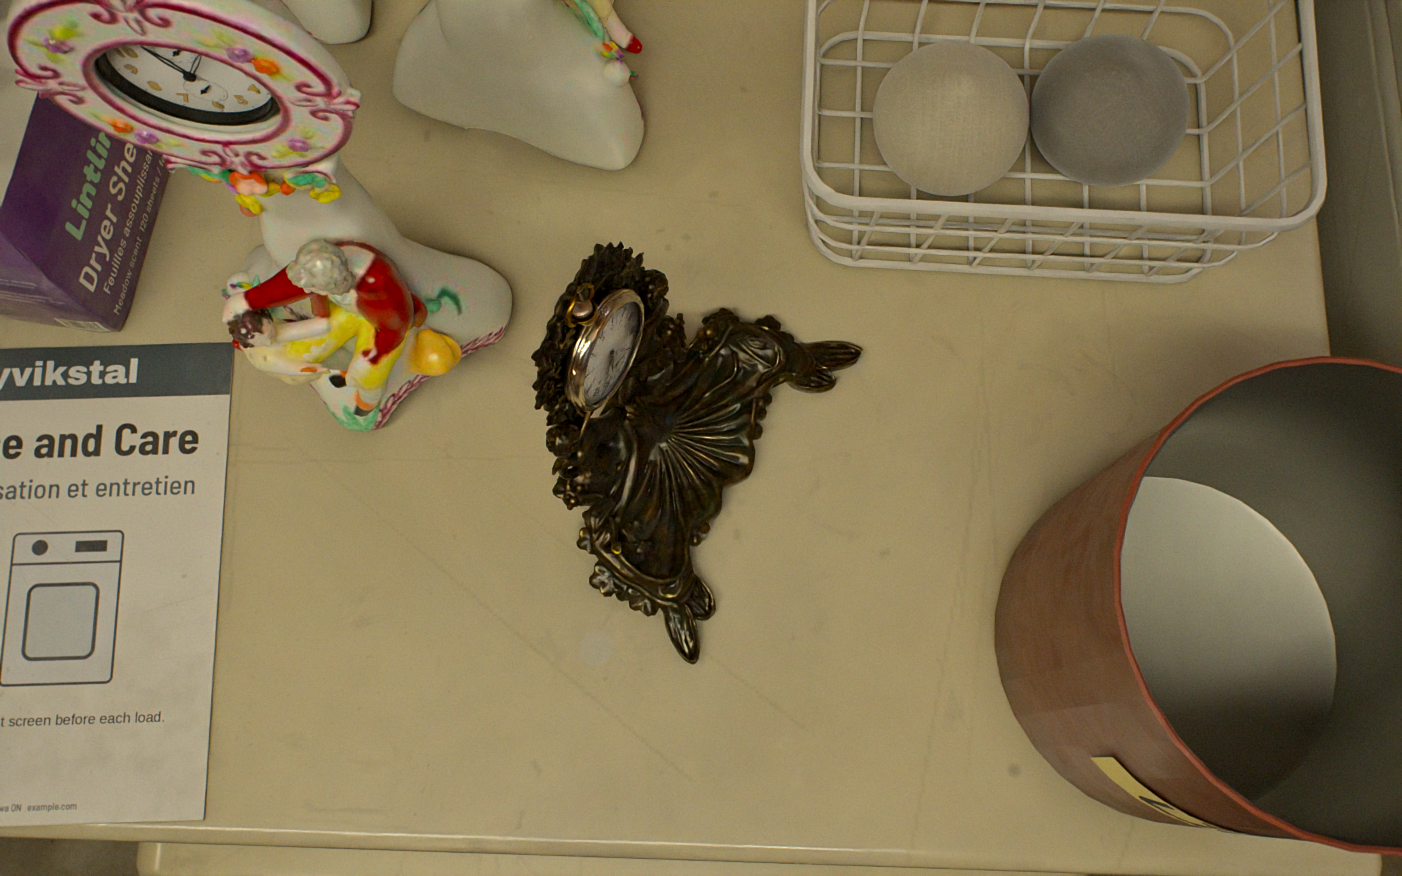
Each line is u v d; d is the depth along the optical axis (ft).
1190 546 1.823
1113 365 1.902
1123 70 1.758
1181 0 2.058
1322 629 1.793
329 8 1.946
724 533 1.839
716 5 2.057
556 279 1.938
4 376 1.895
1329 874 1.724
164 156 1.331
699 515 1.805
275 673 1.790
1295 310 1.924
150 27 1.069
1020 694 1.697
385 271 1.518
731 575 1.824
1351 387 1.387
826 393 1.892
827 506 1.849
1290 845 1.729
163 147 1.289
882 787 1.750
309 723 1.772
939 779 1.752
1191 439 1.621
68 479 1.856
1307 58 1.705
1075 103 1.789
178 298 1.932
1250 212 1.964
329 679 1.788
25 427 1.876
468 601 1.815
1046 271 1.925
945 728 1.769
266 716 1.775
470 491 1.855
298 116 1.205
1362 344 2.175
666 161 1.988
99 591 1.814
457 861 2.129
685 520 1.810
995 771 1.755
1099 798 1.695
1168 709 1.766
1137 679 1.252
